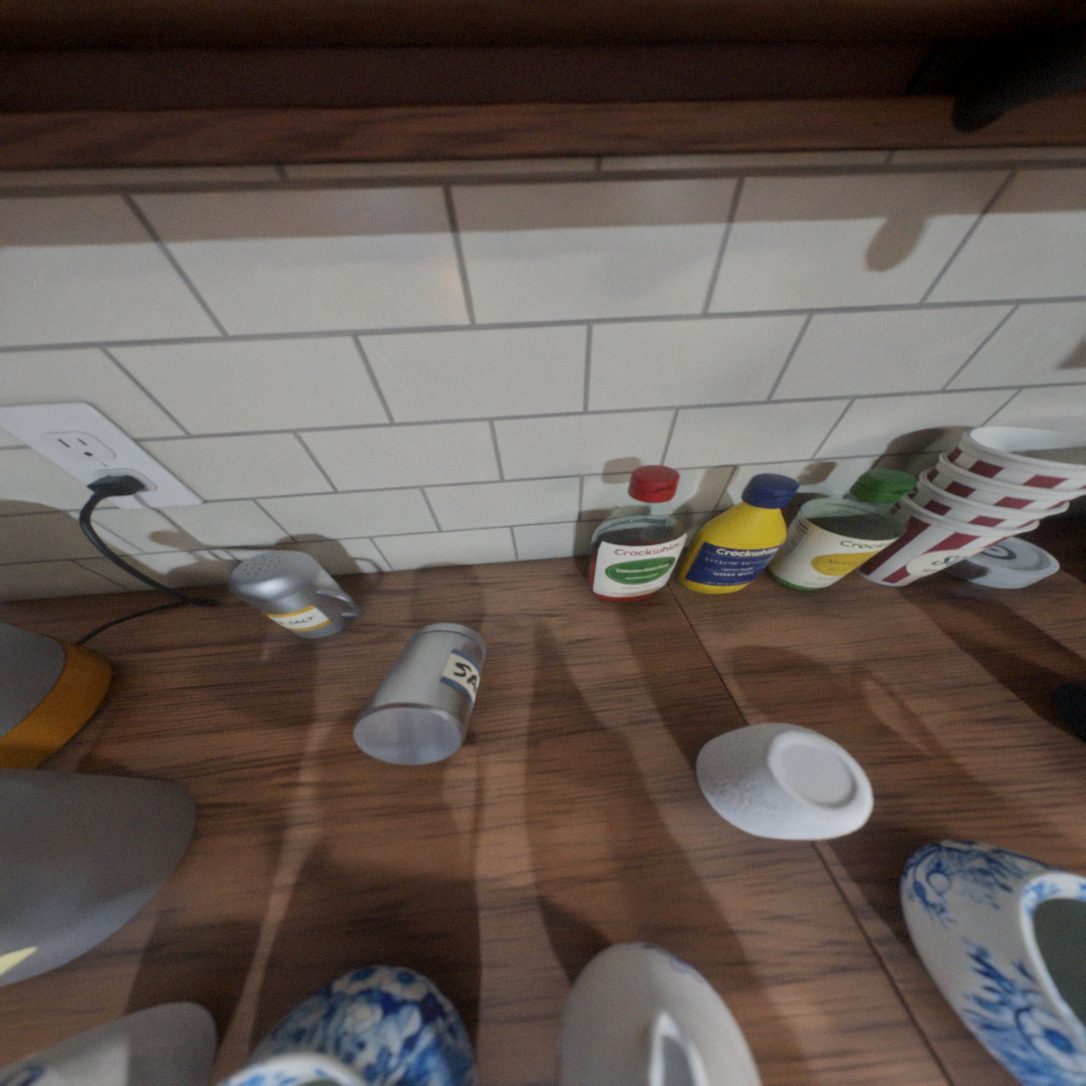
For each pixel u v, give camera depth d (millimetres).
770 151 179
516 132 162
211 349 227
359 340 230
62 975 189
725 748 205
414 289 211
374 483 326
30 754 257
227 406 257
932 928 172
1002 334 267
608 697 302
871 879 208
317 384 250
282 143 159
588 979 156
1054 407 328
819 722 280
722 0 130
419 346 237
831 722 280
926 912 177
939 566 351
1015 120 174
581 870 215
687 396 284
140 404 250
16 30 131
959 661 318
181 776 264
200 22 131
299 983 184
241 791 255
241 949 194
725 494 382
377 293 211
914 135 175
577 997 152
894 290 236
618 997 143
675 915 199
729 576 357
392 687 219
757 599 384
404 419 278
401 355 240
